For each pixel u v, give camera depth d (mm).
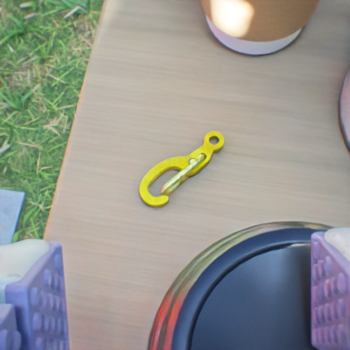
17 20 997
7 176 911
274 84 271
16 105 944
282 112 266
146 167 257
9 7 1026
